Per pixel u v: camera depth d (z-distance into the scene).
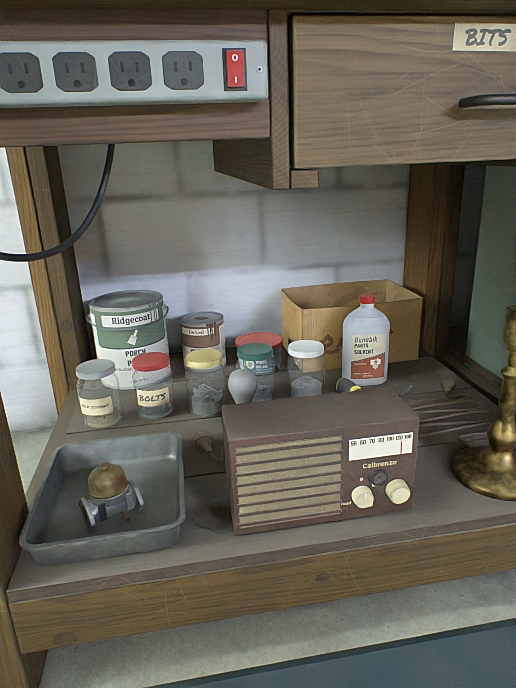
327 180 1.314
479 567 0.752
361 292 1.389
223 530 0.715
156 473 0.847
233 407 0.730
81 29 0.444
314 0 0.437
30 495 0.837
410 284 1.373
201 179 1.261
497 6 0.478
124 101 0.442
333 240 1.370
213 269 1.342
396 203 1.365
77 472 0.858
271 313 1.411
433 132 0.524
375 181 1.336
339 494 0.703
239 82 0.446
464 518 0.720
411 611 0.817
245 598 0.695
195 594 0.678
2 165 1.177
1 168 1.179
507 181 1.059
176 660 0.753
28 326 1.310
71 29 0.442
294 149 0.508
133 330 1.118
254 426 0.677
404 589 0.859
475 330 1.227
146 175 1.237
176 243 1.303
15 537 0.682
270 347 1.041
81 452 0.865
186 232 1.298
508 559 0.756
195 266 1.331
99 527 0.728
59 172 1.157
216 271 1.345
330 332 1.183
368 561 0.710
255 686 0.702
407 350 1.246
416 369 1.209
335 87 0.494
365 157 0.521
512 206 1.051
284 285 1.390
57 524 0.737
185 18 0.454
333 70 0.488
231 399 1.096
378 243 1.395
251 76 0.451
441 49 0.498
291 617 0.815
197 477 0.835
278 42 0.473
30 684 0.687
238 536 0.702
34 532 0.684
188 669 0.739
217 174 1.263
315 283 1.403
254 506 0.685
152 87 0.441
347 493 0.706
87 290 1.305
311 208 1.331
